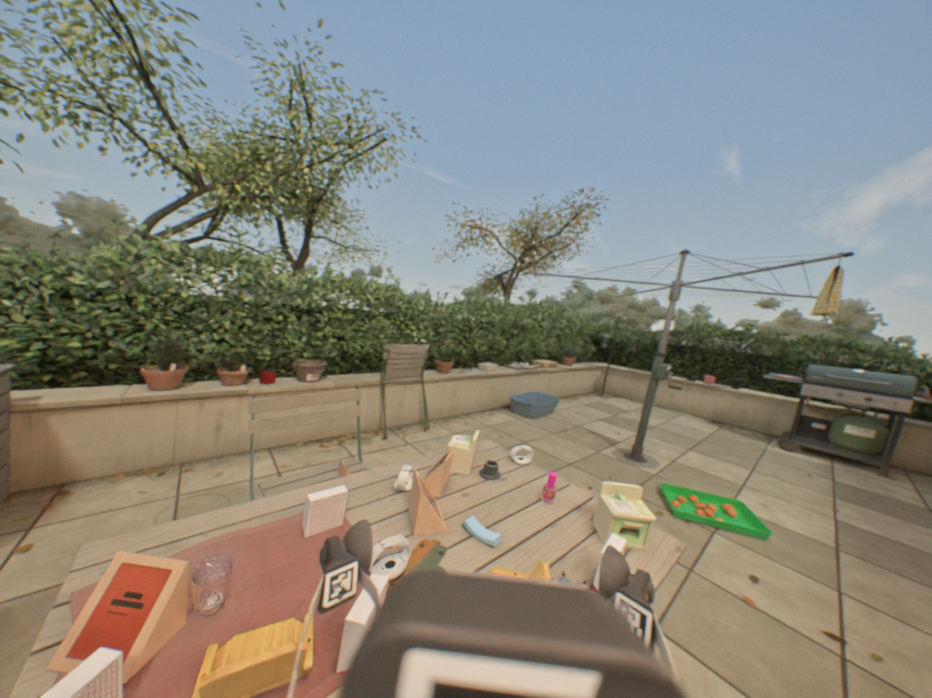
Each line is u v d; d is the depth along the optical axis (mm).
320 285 2426
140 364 1947
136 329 1861
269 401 1070
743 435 3232
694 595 1163
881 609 1180
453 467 829
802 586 1257
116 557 380
